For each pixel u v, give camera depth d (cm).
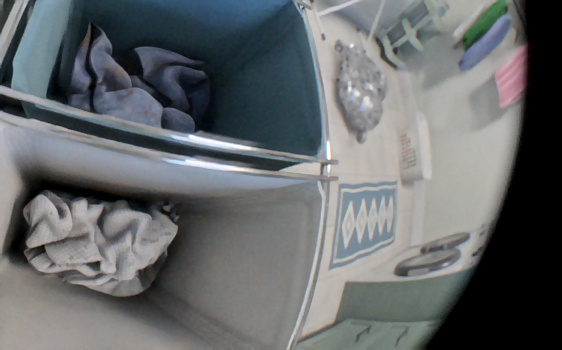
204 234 36.2
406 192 61.5
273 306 14.0
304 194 18.8
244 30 38.3
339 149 90.1
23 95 21.5
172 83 46.7
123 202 40.3
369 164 81.9
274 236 20.7
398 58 114.4
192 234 39.9
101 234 37.3
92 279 32.7
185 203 45.9
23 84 24.3
